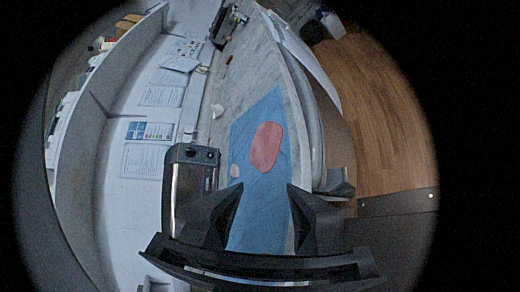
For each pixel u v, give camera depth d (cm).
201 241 7.1
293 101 17.5
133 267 52.1
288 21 42.0
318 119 19.1
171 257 7.7
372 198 41.6
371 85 27.1
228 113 45.0
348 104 49.0
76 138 24.8
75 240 26.1
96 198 44.3
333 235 5.1
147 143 57.2
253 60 27.1
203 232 7.6
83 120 25.6
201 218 8.1
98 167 44.6
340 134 29.6
